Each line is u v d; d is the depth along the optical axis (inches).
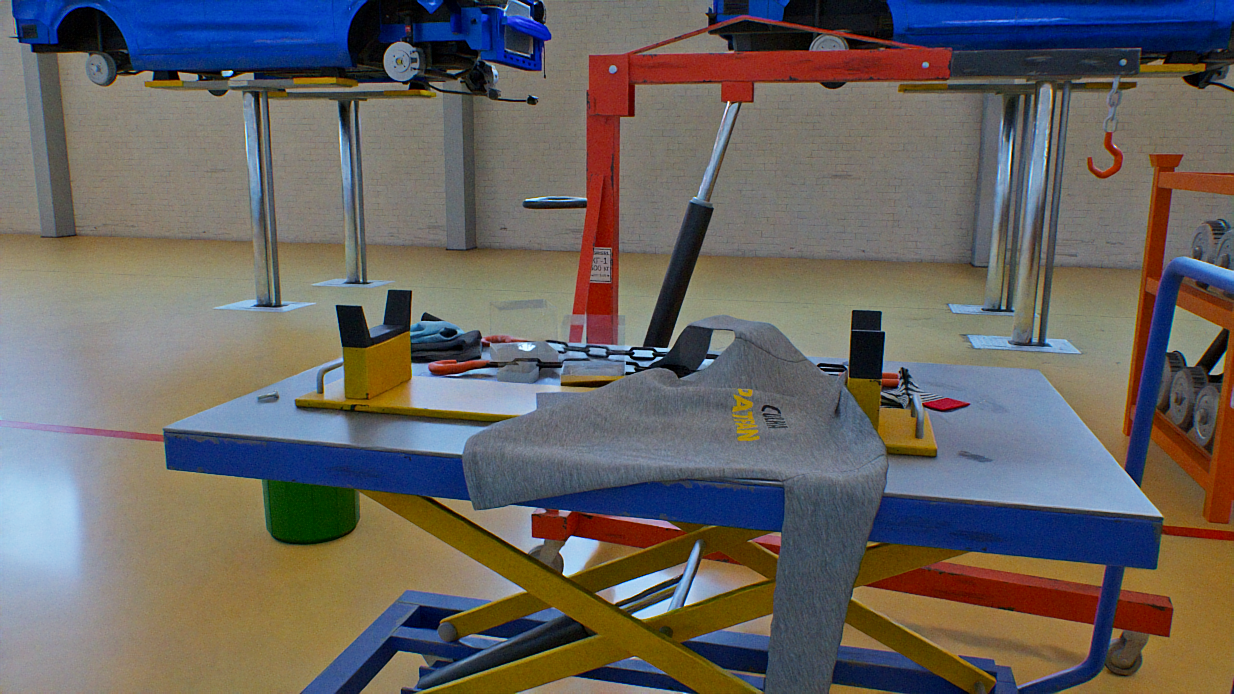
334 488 112.08
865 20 233.52
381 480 46.82
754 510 42.25
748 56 97.12
